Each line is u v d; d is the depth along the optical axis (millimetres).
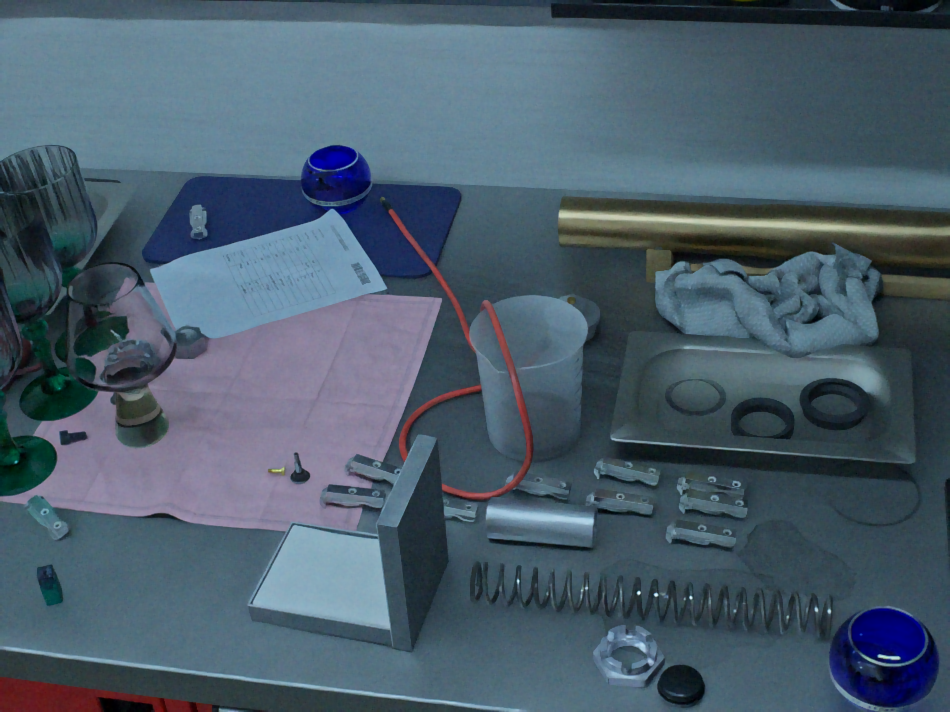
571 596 1101
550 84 1520
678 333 1378
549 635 1103
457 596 1140
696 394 1301
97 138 1679
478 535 1190
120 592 1169
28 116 1679
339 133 1609
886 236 1377
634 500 1188
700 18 1295
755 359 1305
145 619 1144
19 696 1276
